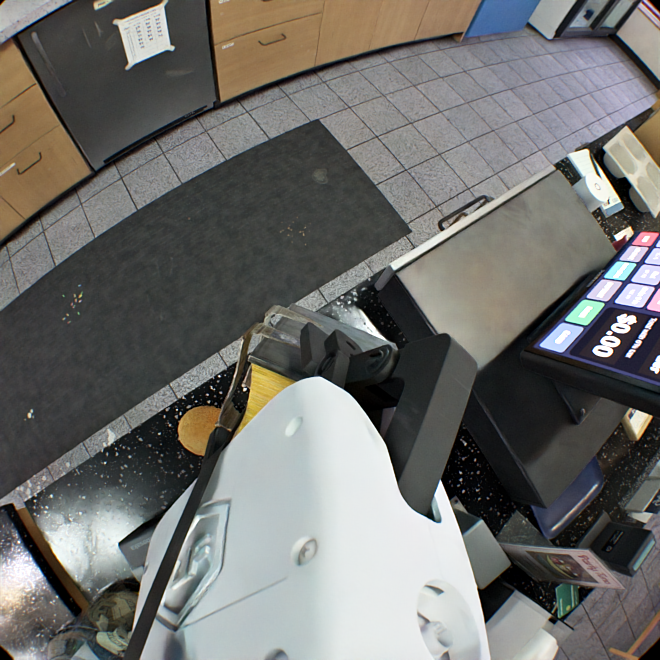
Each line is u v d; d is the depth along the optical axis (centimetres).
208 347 132.7
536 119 180.4
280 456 8.4
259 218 145.1
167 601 7.7
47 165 110.3
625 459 60.3
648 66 224.6
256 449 9.5
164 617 7.0
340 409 9.1
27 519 47.8
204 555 7.9
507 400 48.9
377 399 12.6
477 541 44.6
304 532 6.0
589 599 125.2
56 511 47.1
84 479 49.1
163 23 91.1
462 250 52.9
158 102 123.2
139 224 139.2
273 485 7.7
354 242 147.6
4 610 37.1
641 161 74.7
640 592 127.4
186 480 51.5
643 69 231.9
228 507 8.6
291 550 5.9
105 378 125.3
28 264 130.1
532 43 203.8
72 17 67.5
